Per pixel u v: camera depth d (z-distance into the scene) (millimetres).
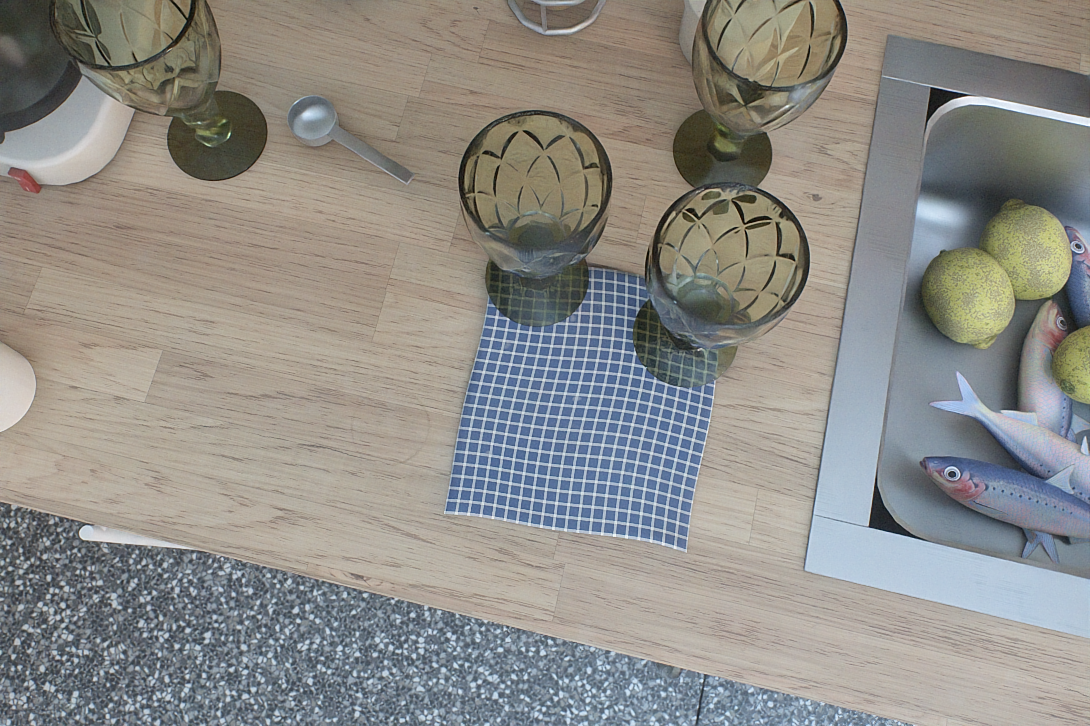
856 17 740
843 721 1454
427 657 1475
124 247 686
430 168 704
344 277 681
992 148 778
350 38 732
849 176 704
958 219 873
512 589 623
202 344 667
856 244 687
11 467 643
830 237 691
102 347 666
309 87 721
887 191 698
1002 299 788
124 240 687
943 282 804
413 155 706
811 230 692
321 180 701
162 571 1508
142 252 685
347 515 636
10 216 692
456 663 1473
